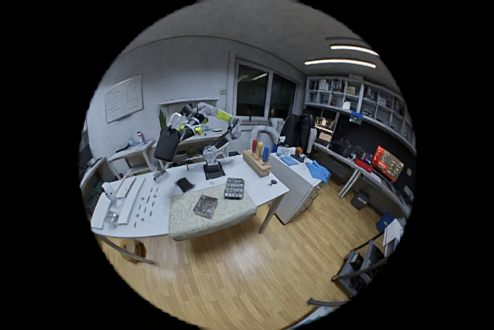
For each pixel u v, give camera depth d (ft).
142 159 3.933
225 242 2.630
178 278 1.206
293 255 2.237
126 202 0.812
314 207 3.994
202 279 1.432
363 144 3.885
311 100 6.787
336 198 4.401
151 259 1.307
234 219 1.188
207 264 1.886
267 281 1.567
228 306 0.806
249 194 1.531
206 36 2.111
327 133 6.329
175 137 0.889
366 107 2.907
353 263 0.953
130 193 0.986
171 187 1.430
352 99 3.616
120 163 2.983
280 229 3.149
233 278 1.632
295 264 1.951
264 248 2.531
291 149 3.453
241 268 1.930
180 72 2.887
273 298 1.052
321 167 2.624
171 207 1.091
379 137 2.622
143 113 2.919
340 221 3.068
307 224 3.246
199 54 2.718
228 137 1.695
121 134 2.491
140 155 3.762
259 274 1.776
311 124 4.584
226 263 2.022
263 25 1.536
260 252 2.411
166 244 2.017
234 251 2.396
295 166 2.685
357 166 3.298
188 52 2.381
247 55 3.696
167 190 1.352
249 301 1.004
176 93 3.420
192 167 2.029
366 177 2.861
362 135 3.819
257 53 3.777
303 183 2.240
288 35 1.922
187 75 3.164
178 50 2.042
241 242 2.691
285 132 4.136
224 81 4.228
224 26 1.587
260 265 2.030
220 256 2.191
